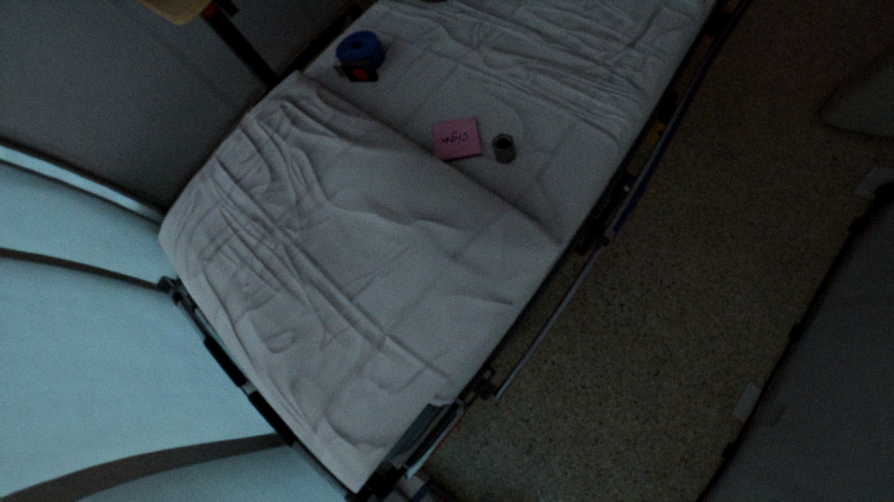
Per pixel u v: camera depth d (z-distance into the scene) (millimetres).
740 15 762
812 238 1070
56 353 520
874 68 1050
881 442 672
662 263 1168
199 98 1477
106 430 466
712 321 1086
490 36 712
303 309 489
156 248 1202
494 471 1112
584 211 658
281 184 558
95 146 1234
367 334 472
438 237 490
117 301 751
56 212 881
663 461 1012
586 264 742
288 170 565
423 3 777
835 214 1074
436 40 734
